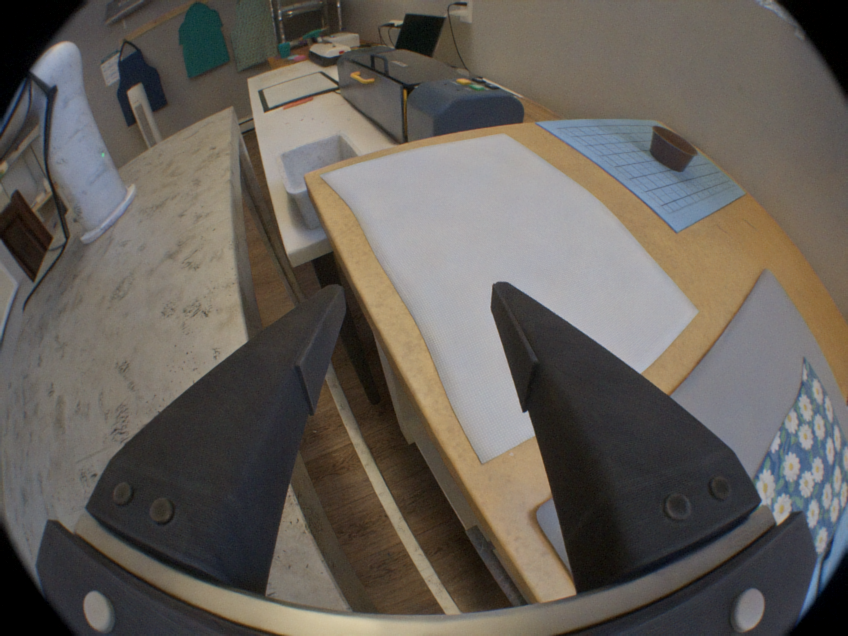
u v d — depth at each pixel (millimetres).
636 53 436
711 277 242
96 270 244
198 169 336
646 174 329
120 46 923
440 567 813
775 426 147
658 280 234
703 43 280
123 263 245
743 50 211
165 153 395
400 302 220
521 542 140
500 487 157
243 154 554
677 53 350
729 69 269
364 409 1094
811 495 102
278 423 53
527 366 69
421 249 244
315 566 128
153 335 198
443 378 190
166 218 280
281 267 852
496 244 248
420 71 513
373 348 1220
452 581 787
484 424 175
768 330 196
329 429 1052
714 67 297
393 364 208
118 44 898
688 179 342
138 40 1016
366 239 252
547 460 57
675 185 325
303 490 173
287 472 54
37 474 108
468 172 304
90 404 160
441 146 333
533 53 687
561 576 128
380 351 563
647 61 426
